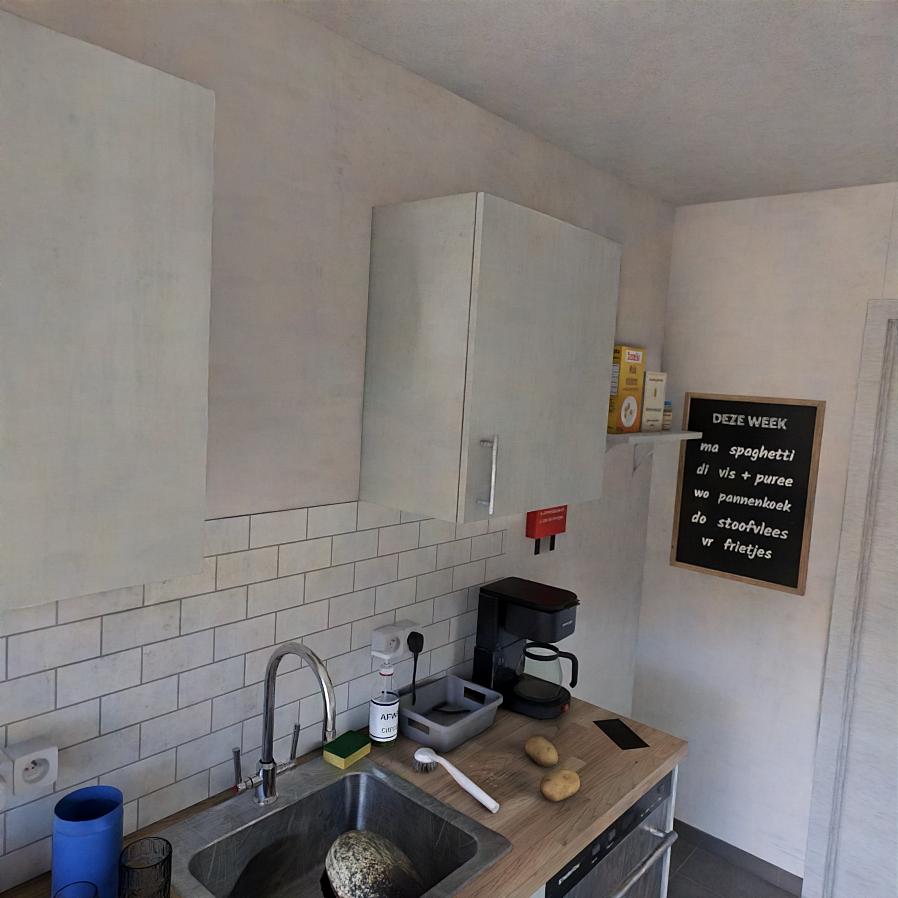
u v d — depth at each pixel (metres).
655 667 3.001
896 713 2.498
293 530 1.603
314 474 1.641
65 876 1.179
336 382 1.660
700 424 2.821
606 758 1.767
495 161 2.002
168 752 1.431
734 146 2.129
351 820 1.633
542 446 1.735
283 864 1.502
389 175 1.713
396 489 1.661
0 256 0.836
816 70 1.605
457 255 1.518
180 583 1.409
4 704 1.196
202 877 1.361
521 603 1.936
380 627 1.848
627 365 2.399
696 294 2.833
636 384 2.473
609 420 2.392
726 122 1.942
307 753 1.707
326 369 1.633
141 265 0.958
